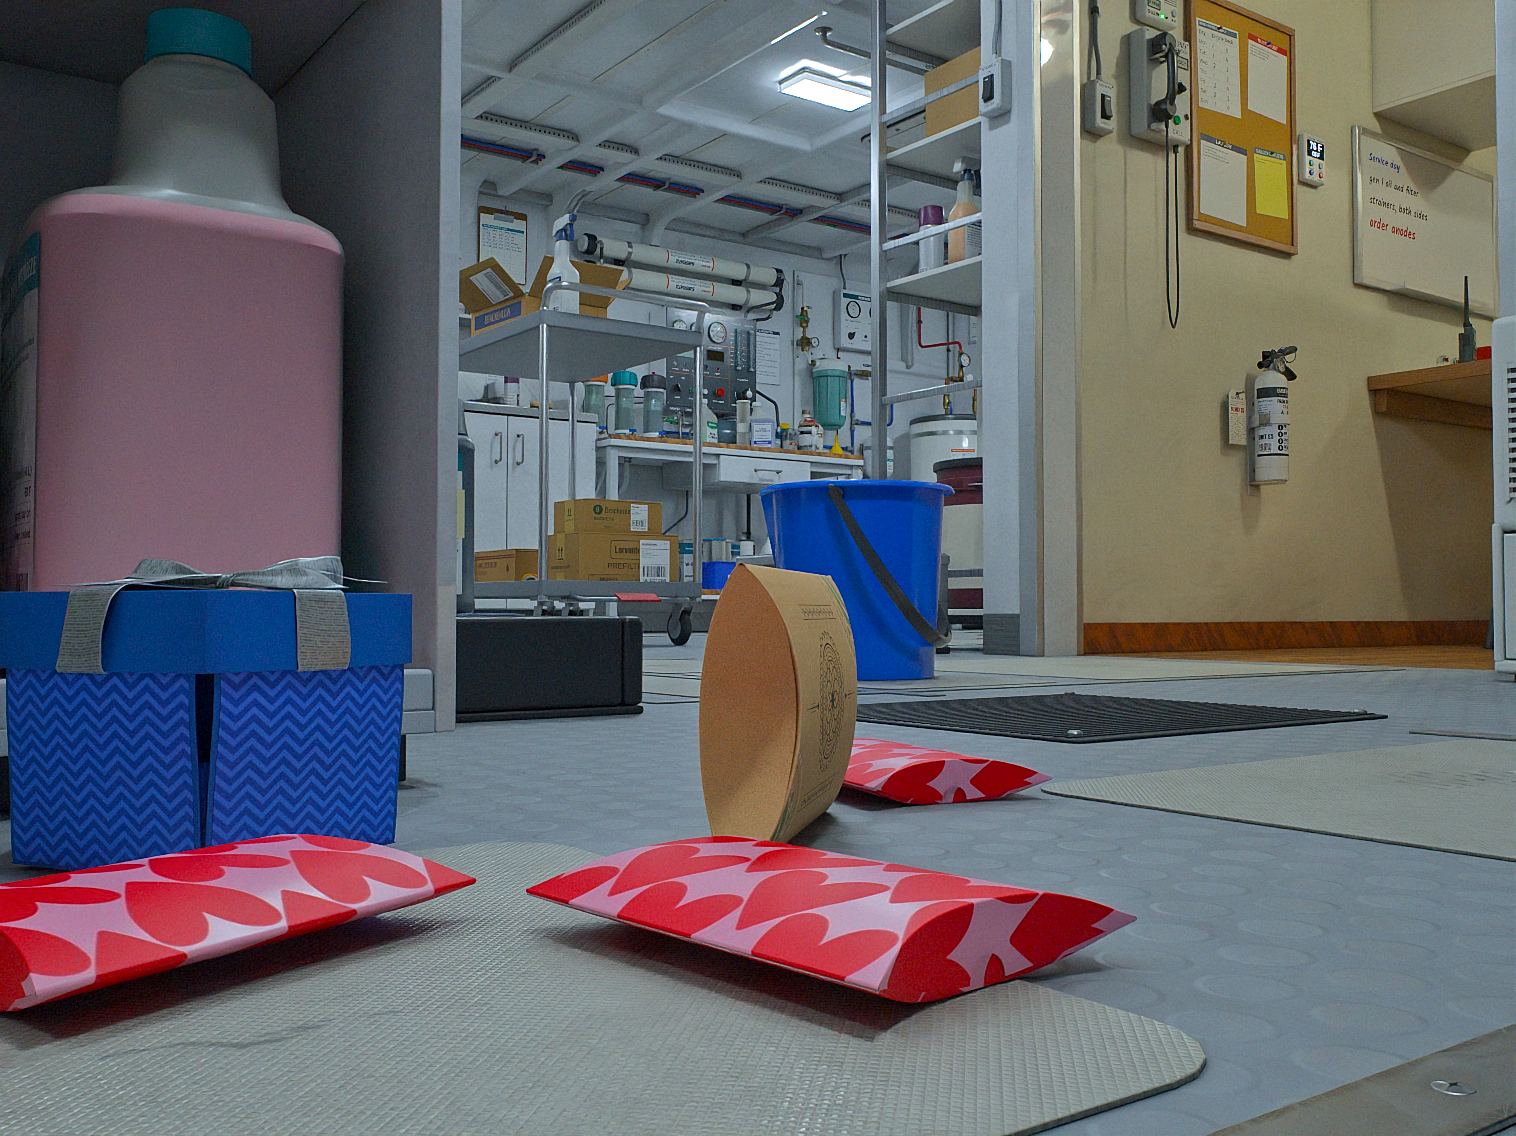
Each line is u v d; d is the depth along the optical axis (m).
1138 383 3.216
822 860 0.392
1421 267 3.955
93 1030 0.304
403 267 0.778
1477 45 3.611
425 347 0.749
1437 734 1.051
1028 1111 0.255
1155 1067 0.280
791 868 0.380
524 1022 0.310
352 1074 0.275
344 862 0.396
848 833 0.585
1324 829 0.586
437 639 0.729
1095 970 0.362
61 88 0.951
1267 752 0.924
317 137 0.909
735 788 0.488
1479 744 0.963
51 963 0.301
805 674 0.505
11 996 0.305
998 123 3.030
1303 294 3.624
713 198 5.981
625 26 4.336
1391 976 0.357
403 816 0.632
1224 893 0.461
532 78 4.671
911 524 1.848
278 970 0.354
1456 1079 0.272
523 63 4.537
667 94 4.802
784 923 0.336
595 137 5.221
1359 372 3.772
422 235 0.756
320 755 0.505
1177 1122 0.255
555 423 5.507
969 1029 0.305
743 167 5.703
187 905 0.344
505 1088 0.267
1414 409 3.866
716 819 0.484
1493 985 0.348
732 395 6.497
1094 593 3.105
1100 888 0.469
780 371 6.856
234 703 0.469
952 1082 0.271
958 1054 0.288
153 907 0.338
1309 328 3.636
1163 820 0.622
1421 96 3.732
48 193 0.944
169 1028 0.305
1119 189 3.194
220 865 0.380
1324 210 3.692
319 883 0.377
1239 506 3.434
